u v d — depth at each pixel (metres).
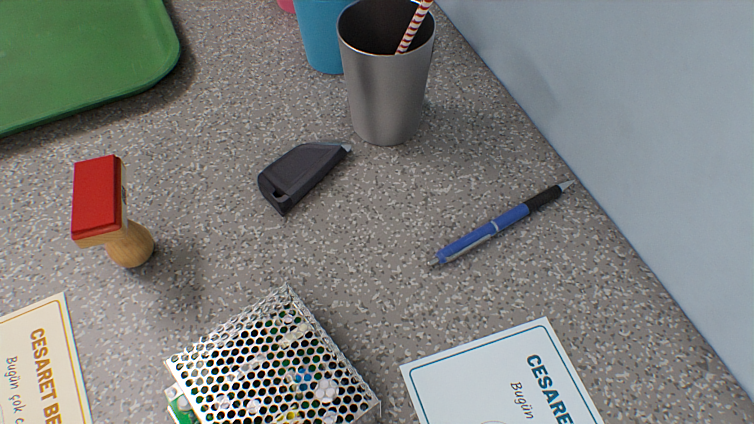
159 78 0.487
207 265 0.401
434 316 0.377
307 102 0.497
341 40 0.391
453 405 0.341
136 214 0.428
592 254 0.403
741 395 0.343
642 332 0.368
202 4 0.584
